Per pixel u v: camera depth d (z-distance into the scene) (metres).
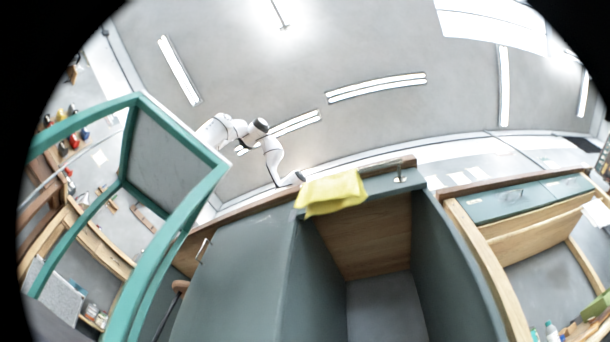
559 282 0.426
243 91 1.543
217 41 0.991
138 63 0.782
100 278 0.778
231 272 0.460
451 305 0.375
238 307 0.366
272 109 1.754
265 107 1.728
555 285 0.436
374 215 0.654
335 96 1.603
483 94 1.294
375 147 2.120
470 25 0.682
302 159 2.274
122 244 1.083
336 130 1.975
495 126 1.568
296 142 2.092
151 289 0.369
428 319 0.632
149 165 0.360
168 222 0.227
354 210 0.639
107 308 0.775
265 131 0.869
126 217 1.154
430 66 1.236
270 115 1.809
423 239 0.556
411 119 1.788
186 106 1.529
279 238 0.482
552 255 0.526
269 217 0.581
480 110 1.475
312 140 2.076
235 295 0.395
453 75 1.242
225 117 0.553
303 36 1.109
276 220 0.551
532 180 0.432
